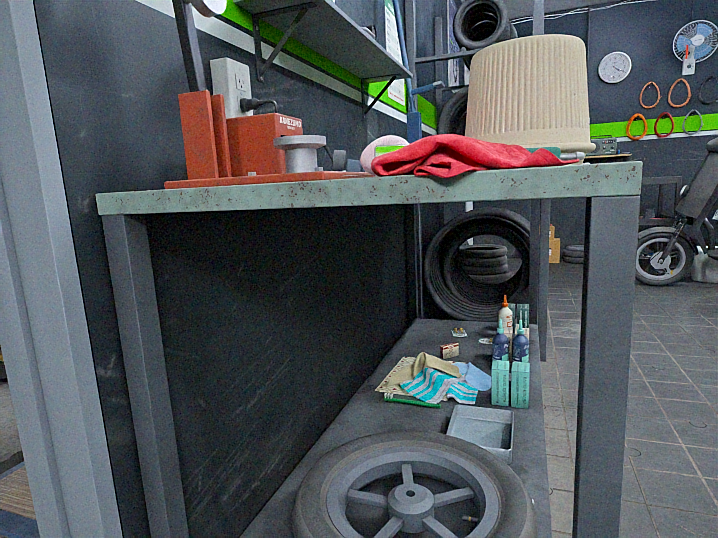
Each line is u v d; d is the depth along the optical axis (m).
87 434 0.629
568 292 3.375
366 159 0.631
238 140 0.733
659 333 2.426
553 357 2.179
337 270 1.455
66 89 0.593
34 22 0.552
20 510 1.020
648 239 3.338
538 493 0.984
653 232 3.300
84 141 0.618
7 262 0.595
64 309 0.594
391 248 2.034
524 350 1.583
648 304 2.964
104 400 0.654
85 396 0.625
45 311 0.606
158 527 0.716
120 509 0.683
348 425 1.306
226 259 0.915
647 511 1.161
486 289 2.816
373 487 1.032
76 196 0.609
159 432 0.688
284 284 1.137
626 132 4.323
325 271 1.368
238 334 0.958
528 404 1.341
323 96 1.335
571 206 4.636
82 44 0.613
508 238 2.585
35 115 0.555
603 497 0.469
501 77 0.544
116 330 0.672
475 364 1.691
